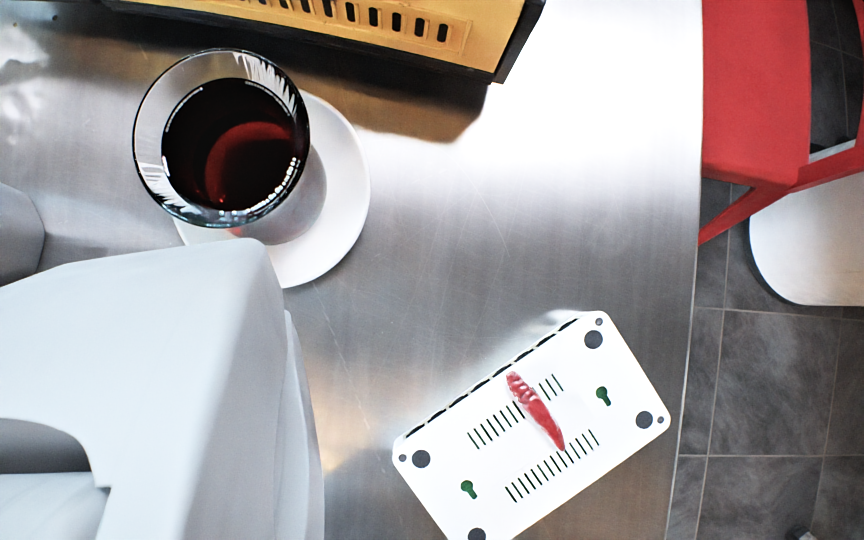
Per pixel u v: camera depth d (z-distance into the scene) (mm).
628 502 279
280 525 104
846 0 1010
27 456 78
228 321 79
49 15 244
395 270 263
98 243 257
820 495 1134
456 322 266
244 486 74
